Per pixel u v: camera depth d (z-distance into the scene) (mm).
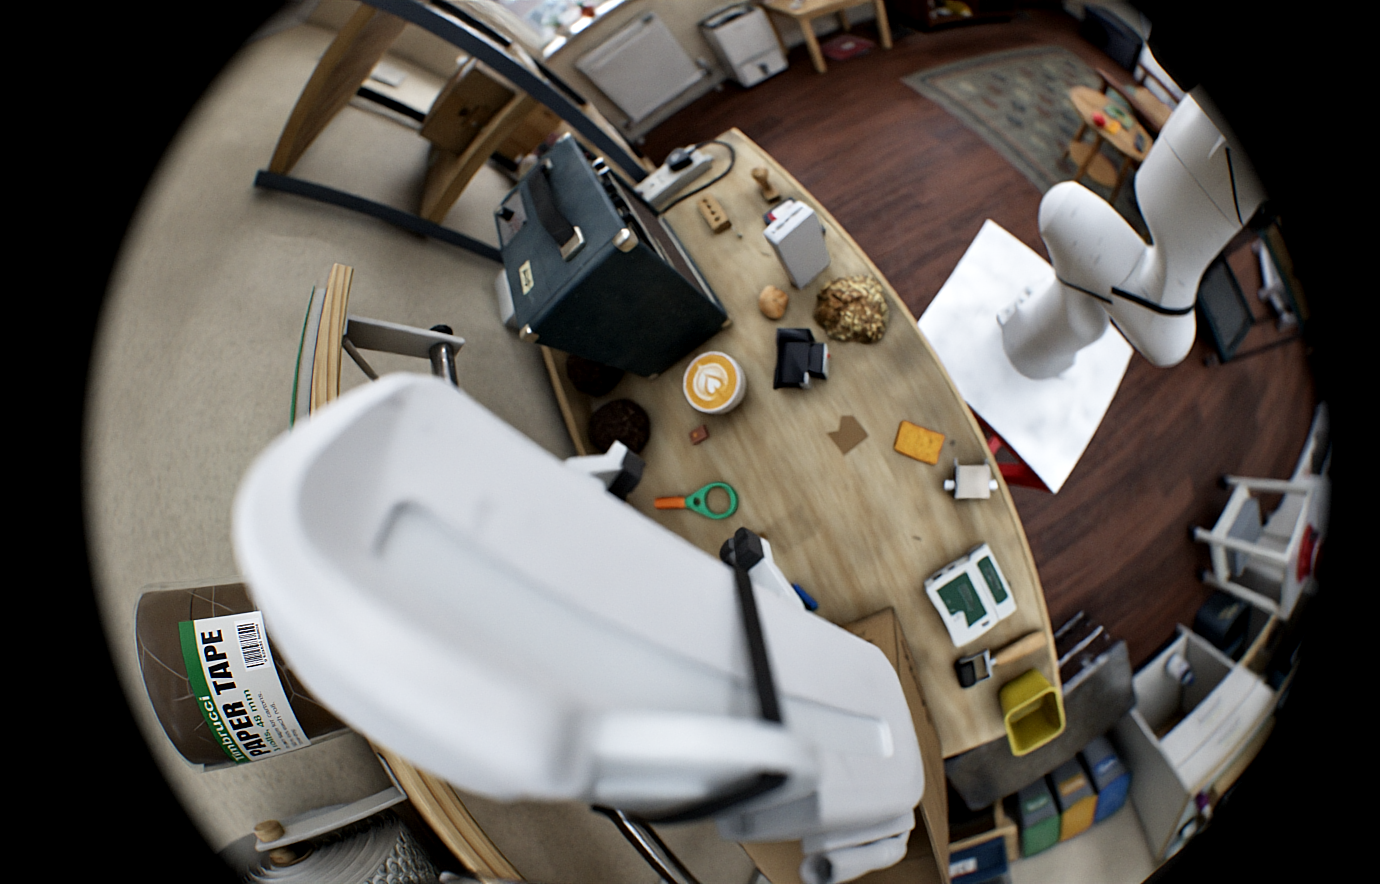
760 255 565
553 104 395
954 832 905
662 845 187
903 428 476
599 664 57
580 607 63
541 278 372
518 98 360
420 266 492
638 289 404
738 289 584
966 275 540
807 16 838
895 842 61
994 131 896
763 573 143
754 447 579
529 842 228
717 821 68
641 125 1692
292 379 241
